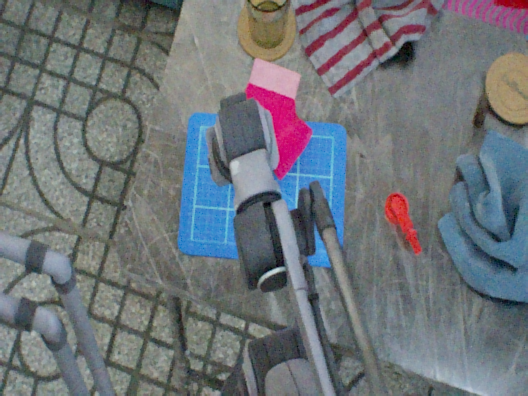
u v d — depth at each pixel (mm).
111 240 2388
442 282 1560
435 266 1568
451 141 1630
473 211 1572
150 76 2514
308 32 1675
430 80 1662
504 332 1536
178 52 1683
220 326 2324
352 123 1641
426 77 1664
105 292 2351
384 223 1590
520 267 1541
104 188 2428
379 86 1660
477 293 1554
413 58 1674
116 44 2542
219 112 1137
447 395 2270
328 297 1555
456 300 1551
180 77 1669
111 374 2294
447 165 1617
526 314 1543
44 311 998
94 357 1193
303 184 1608
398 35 1651
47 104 2495
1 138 2470
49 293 2352
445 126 1637
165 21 2560
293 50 1681
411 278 1563
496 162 1609
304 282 1061
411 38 1642
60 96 2501
